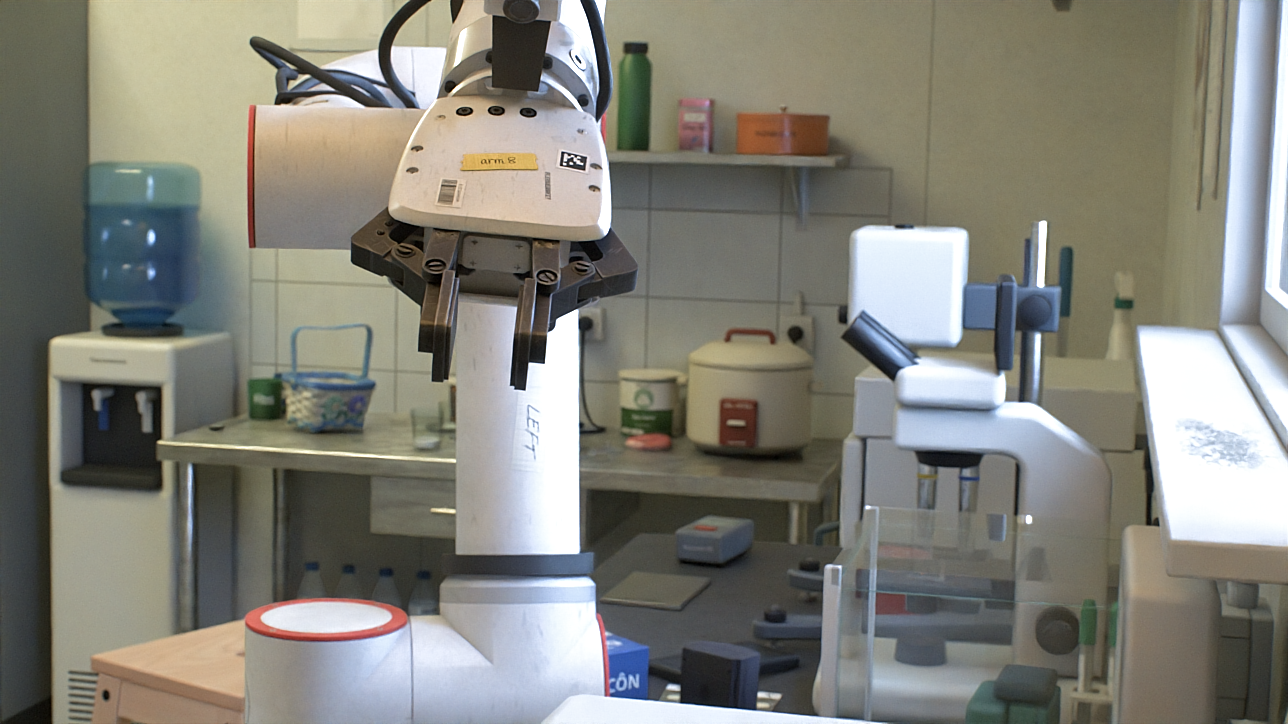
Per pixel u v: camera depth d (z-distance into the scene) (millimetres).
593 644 1445
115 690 2916
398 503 4119
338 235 1090
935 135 4354
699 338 4523
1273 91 2086
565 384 1471
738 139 4289
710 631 2296
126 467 4604
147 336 4550
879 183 4391
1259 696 1384
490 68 968
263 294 4761
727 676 1787
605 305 4567
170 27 4746
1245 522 1050
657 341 4547
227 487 4760
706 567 2637
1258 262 2114
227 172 4752
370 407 4728
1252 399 1567
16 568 4593
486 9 940
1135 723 1168
